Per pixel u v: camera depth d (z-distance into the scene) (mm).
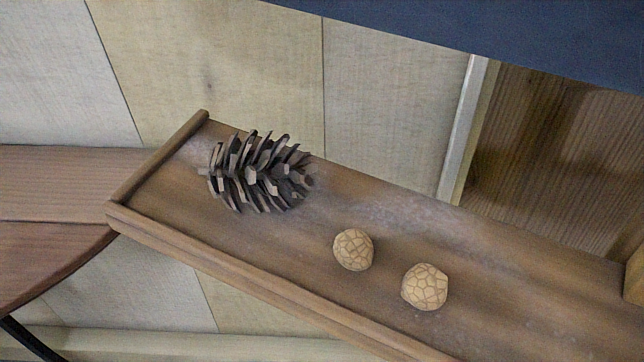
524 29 275
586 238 906
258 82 571
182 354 1073
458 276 380
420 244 401
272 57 544
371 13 313
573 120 699
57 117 632
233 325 1069
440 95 570
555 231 895
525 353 339
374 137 625
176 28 524
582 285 373
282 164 386
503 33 282
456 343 345
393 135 621
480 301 366
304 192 441
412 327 354
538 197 828
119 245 853
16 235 565
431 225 413
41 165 639
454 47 303
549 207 846
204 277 920
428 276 350
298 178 393
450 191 680
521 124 695
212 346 1083
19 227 573
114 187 611
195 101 598
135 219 413
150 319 1071
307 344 1081
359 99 581
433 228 411
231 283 400
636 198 816
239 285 395
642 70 260
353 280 380
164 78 575
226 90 583
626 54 259
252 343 1086
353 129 617
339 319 351
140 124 633
